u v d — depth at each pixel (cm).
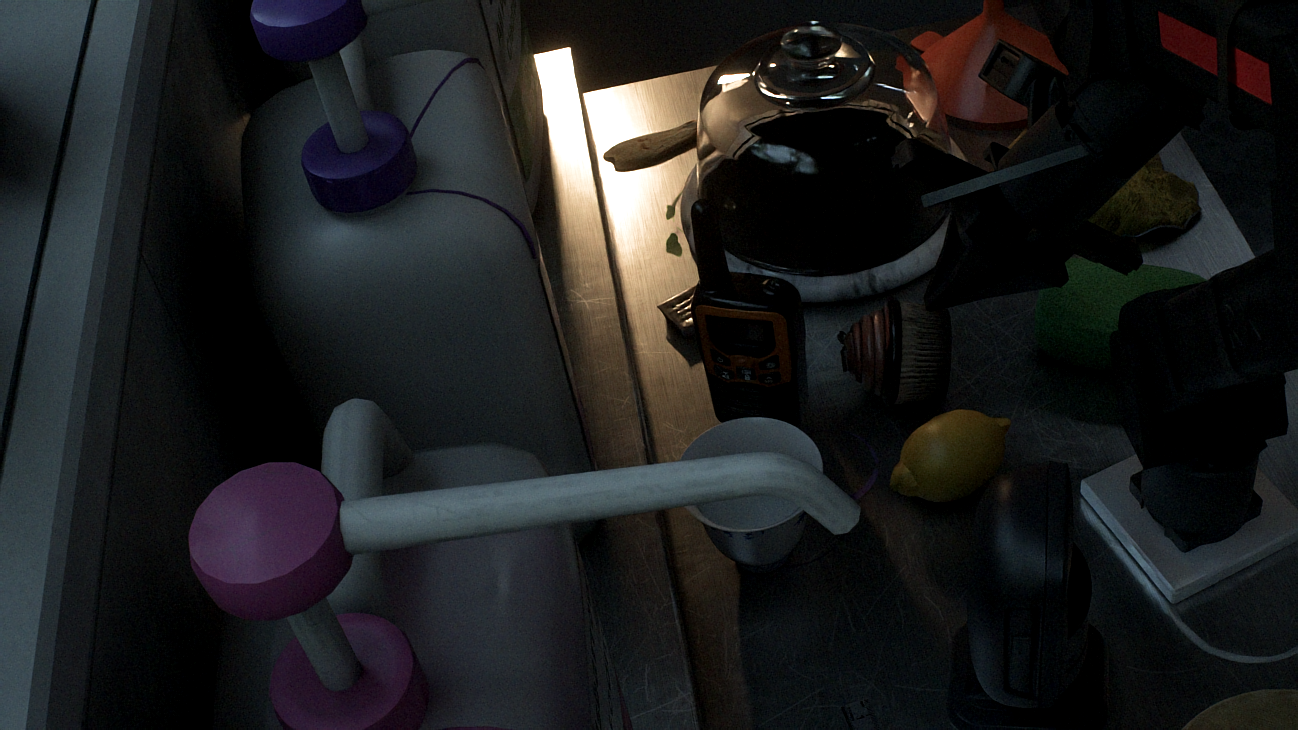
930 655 86.7
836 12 164.7
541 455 82.3
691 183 114.5
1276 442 93.0
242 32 102.6
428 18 94.2
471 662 55.2
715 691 87.1
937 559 91.0
